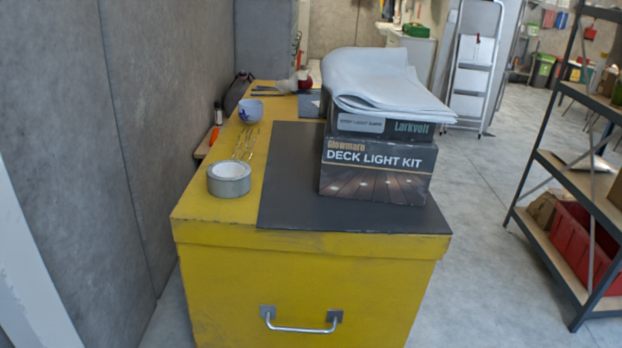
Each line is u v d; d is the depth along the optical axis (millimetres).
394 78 954
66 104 865
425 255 764
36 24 715
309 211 780
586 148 3670
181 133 1773
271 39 2748
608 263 1396
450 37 3297
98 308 1072
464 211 2412
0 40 618
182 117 1768
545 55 5777
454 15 3162
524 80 6441
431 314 1628
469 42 3242
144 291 1432
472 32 3276
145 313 1446
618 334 1489
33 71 728
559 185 2839
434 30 3552
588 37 5883
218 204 789
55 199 849
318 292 840
